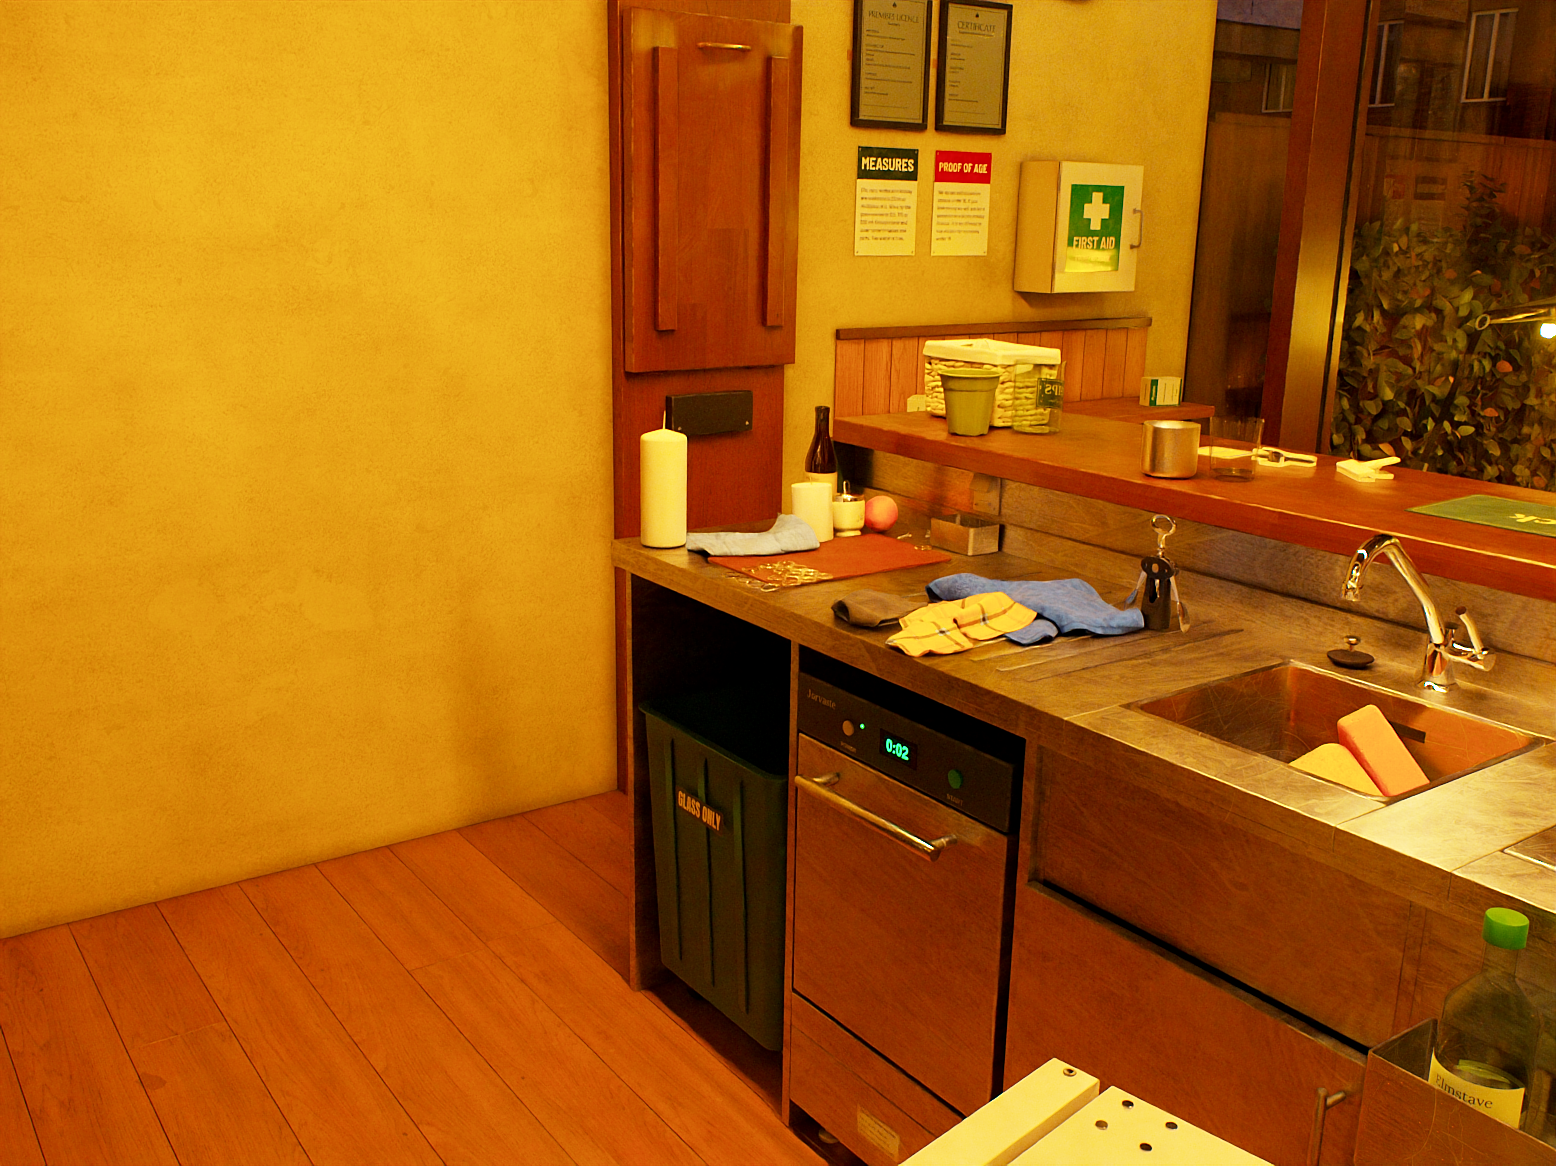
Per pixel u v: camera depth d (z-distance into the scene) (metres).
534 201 3.246
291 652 3.145
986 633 2.000
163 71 2.748
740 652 2.738
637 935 2.742
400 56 3.001
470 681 3.417
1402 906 1.394
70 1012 2.664
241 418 2.974
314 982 2.783
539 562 3.455
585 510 3.498
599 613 3.586
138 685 2.971
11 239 2.661
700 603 2.658
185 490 2.940
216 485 2.974
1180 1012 1.618
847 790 2.095
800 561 2.388
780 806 2.287
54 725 2.892
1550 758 1.582
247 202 2.888
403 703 3.328
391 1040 2.595
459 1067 2.518
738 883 2.401
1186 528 2.181
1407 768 1.622
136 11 2.699
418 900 3.119
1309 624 2.013
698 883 2.529
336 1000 2.722
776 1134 2.352
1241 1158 0.965
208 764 3.092
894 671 1.926
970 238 4.024
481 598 3.386
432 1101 2.421
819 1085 2.265
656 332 3.388
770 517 3.770
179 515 2.944
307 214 2.962
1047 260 4.041
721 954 2.505
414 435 3.201
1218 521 2.058
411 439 3.199
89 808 2.967
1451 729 1.730
